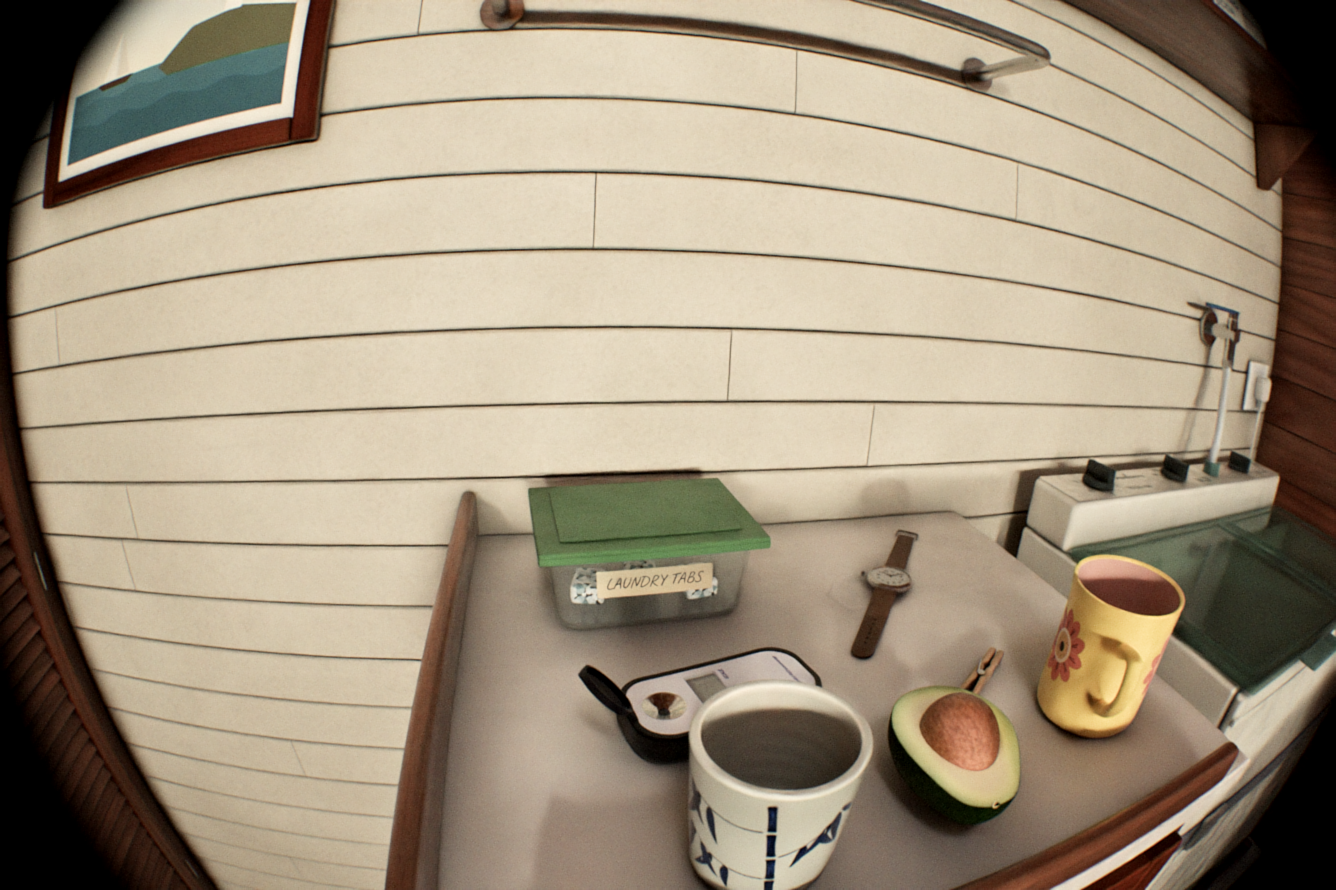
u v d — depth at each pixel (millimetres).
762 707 283
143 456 521
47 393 464
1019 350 681
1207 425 803
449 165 514
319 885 755
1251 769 442
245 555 580
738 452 651
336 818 711
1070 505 618
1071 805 291
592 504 520
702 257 585
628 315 589
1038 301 667
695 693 386
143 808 586
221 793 670
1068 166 622
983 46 559
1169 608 339
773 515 681
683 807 318
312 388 548
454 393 579
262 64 427
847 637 481
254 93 435
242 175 468
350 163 492
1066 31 565
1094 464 659
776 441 655
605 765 346
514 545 605
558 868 270
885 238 611
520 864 269
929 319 647
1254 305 761
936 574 577
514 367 583
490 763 338
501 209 537
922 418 681
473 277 550
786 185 579
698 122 544
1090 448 750
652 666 443
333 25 441
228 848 704
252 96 436
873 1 404
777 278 604
